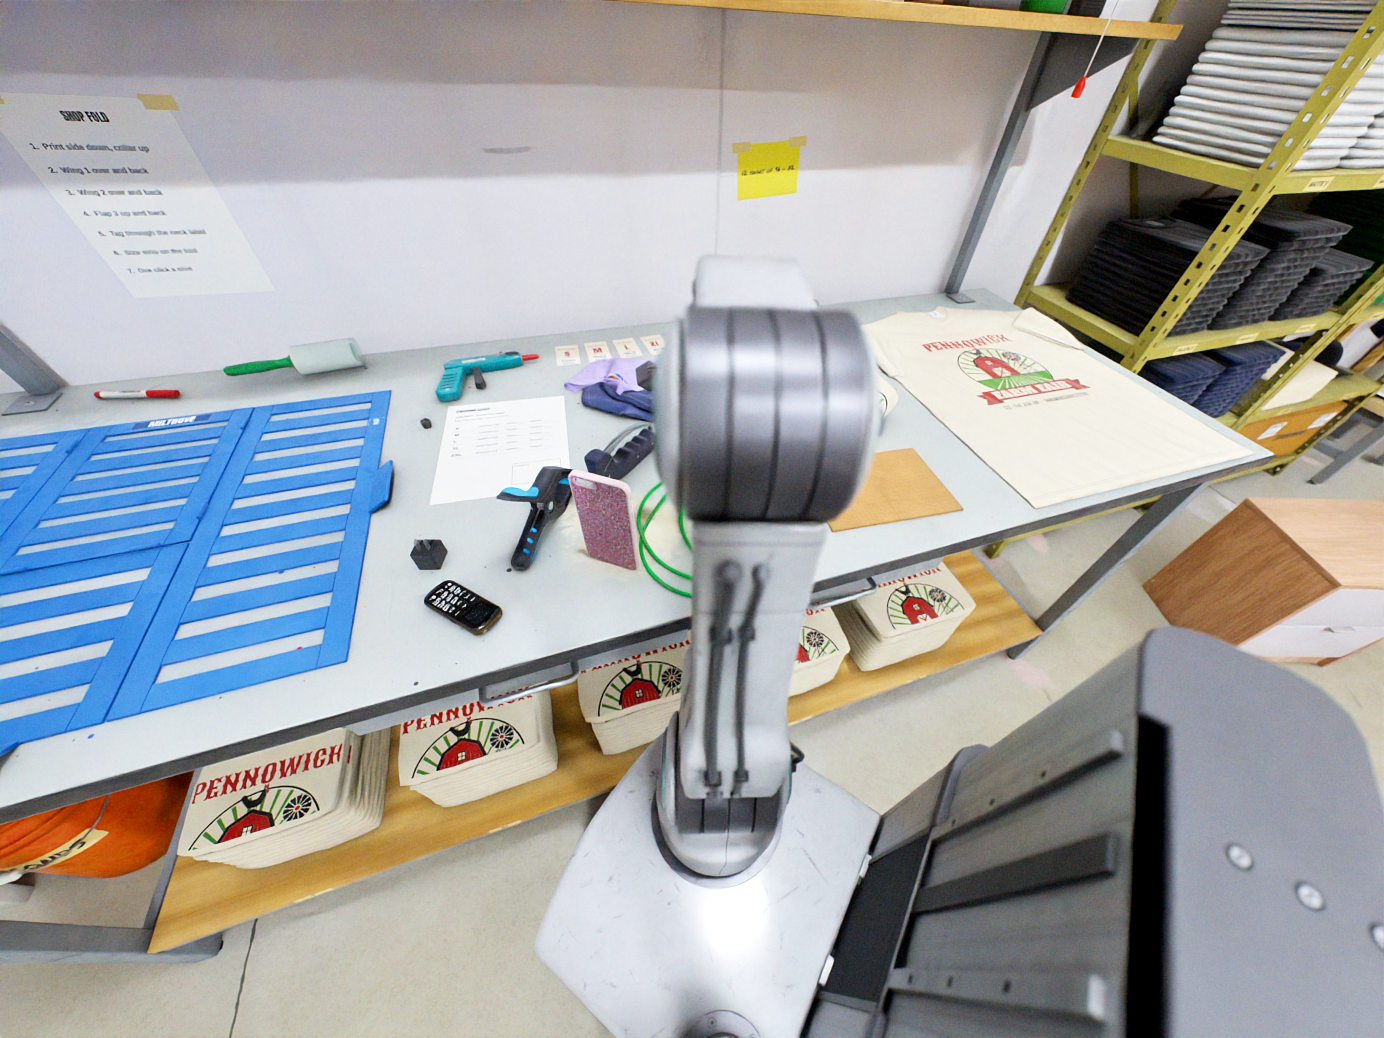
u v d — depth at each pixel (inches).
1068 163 51.63
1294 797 7.63
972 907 10.79
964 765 16.18
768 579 8.62
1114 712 9.29
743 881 19.97
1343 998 6.04
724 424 6.70
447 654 22.89
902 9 28.62
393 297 39.71
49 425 32.65
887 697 59.81
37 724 19.78
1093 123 49.39
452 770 37.16
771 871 20.30
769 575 8.63
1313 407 81.81
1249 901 6.67
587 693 40.72
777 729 12.02
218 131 30.34
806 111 40.20
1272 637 59.15
